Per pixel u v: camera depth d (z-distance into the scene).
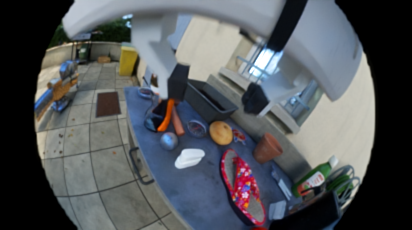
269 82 0.060
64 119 0.393
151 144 0.218
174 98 0.056
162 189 0.151
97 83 1.156
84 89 0.875
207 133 0.358
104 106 0.985
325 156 0.264
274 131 0.420
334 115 0.235
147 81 1.556
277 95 0.052
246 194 0.167
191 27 0.792
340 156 0.175
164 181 0.166
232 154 0.298
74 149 0.380
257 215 0.133
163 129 0.254
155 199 0.623
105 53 1.735
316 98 0.351
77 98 0.696
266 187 0.258
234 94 0.539
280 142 0.401
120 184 0.544
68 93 0.570
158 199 0.637
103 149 0.654
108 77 1.449
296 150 0.345
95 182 0.385
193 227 0.110
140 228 0.337
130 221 0.341
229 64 0.656
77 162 0.342
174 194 0.154
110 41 1.831
